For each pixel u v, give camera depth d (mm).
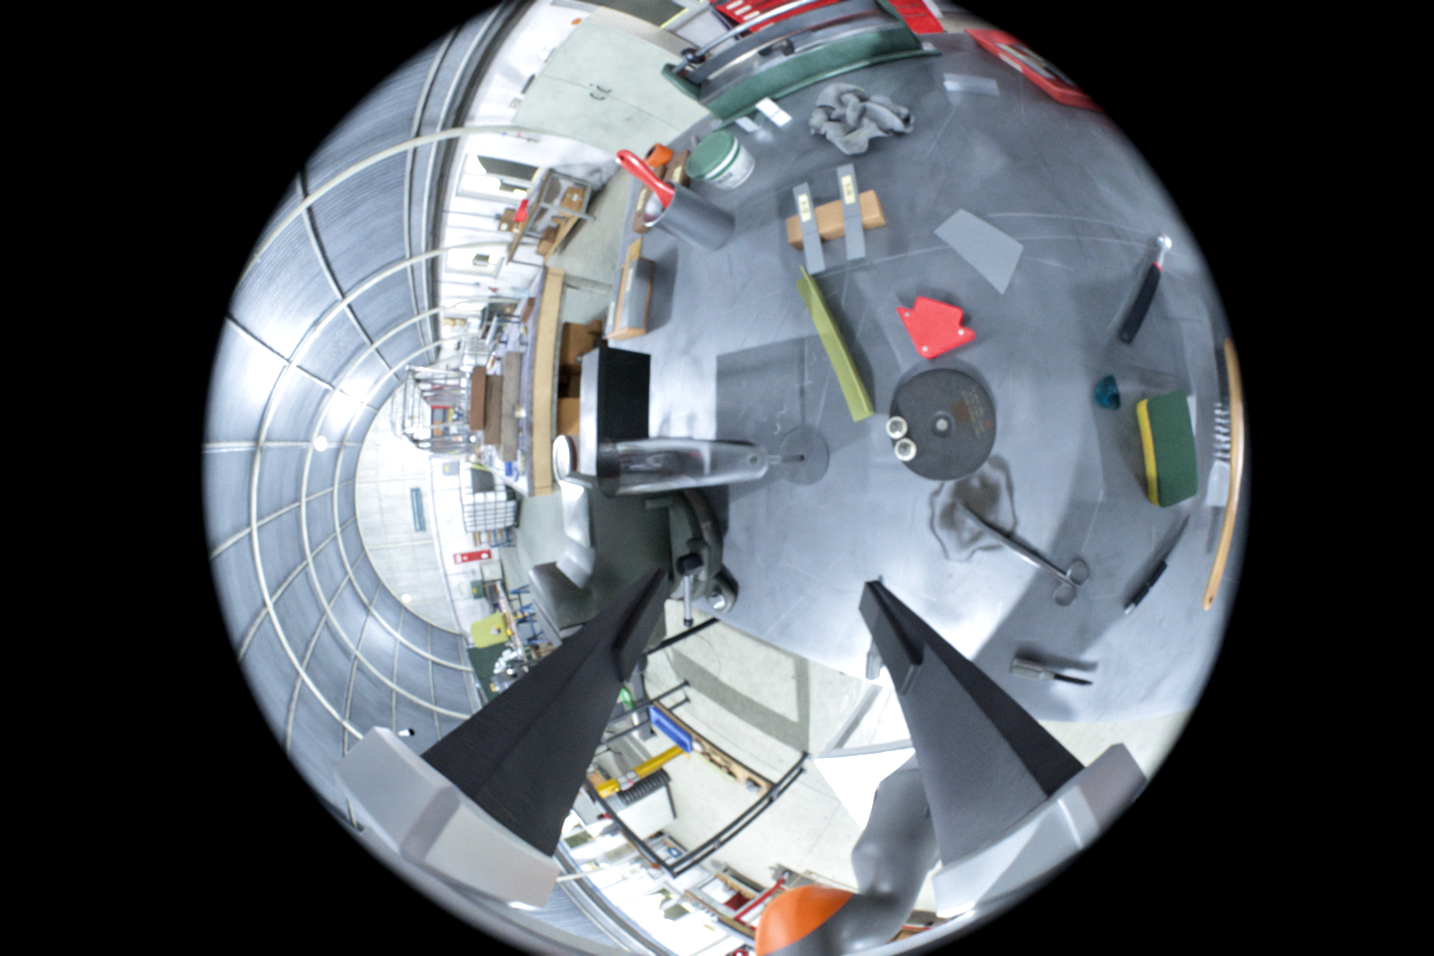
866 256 297
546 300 1335
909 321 268
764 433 419
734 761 1315
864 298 308
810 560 382
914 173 228
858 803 443
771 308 395
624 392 430
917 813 269
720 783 1917
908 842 213
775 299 389
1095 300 130
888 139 230
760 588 439
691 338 506
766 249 390
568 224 2927
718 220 401
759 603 442
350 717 1424
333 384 2662
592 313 2733
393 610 5842
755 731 1607
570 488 421
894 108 189
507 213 2764
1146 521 111
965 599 254
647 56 750
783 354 390
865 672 315
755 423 428
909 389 280
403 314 3533
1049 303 171
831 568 363
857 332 320
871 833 275
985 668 228
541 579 403
